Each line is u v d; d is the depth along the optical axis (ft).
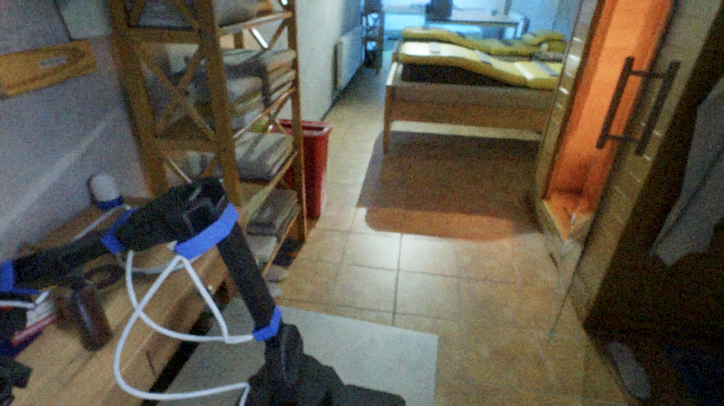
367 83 19.136
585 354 5.520
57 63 3.130
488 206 9.052
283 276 6.741
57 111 3.449
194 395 1.954
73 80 3.581
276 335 1.915
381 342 2.754
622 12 7.111
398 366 2.588
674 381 5.159
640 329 5.942
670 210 4.913
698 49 4.089
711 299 5.433
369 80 19.711
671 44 4.563
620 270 5.427
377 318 6.012
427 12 21.080
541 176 8.475
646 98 4.949
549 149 8.153
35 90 3.229
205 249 1.549
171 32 3.552
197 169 5.864
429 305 6.276
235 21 4.107
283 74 5.619
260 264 5.548
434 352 2.691
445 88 10.614
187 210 1.473
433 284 6.707
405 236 7.929
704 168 4.235
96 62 3.819
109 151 4.096
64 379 2.204
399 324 5.918
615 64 7.535
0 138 2.989
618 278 5.492
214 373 2.511
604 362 5.412
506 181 10.195
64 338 2.447
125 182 4.375
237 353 2.647
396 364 2.601
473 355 5.462
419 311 6.158
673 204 4.871
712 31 3.944
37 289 1.872
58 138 3.484
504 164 11.138
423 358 2.647
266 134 6.400
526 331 5.857
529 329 5.892
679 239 4.645
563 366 5.340
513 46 15.068
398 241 7.773
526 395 4.954
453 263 7.213
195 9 3.603
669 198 4.842
